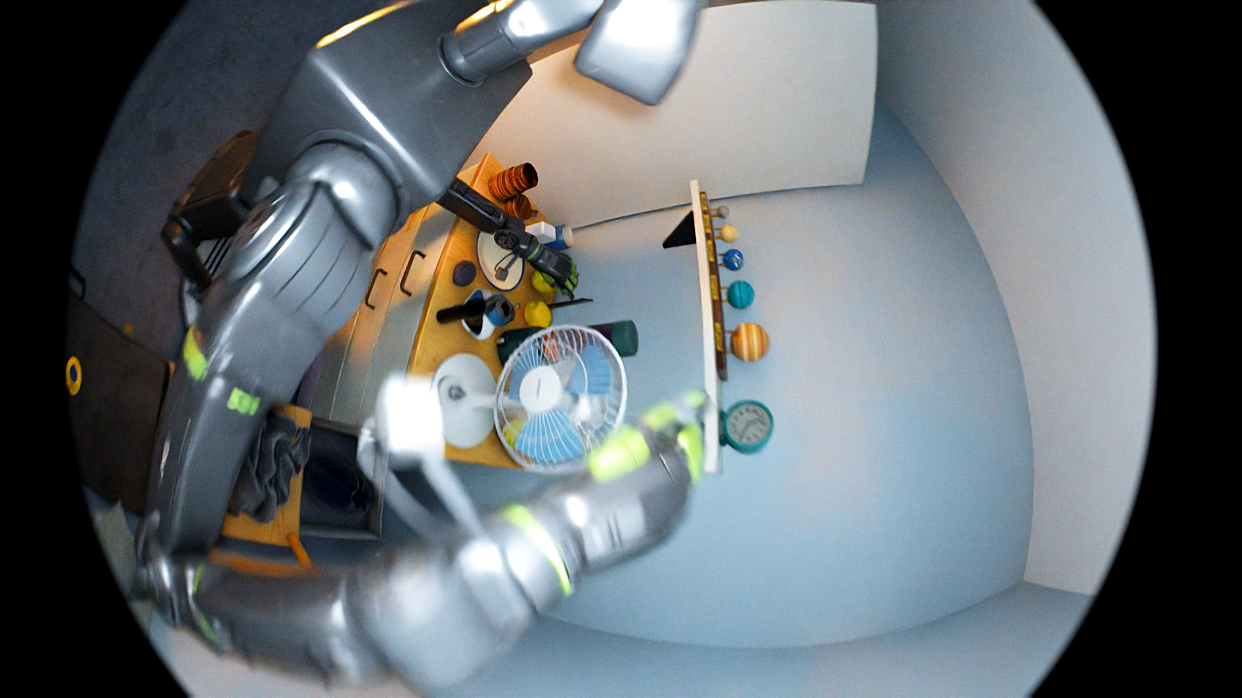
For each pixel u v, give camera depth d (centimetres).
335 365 78.9
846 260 79.1
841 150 73.0
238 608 5.8
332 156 15.1
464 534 14.7
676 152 86.4
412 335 64.2
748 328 71.4
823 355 74.0
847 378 69.5
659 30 14.5
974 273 58.6
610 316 103.1
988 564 32.2
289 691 11.8
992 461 42.7
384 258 87.5
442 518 100.3
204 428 9.6
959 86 39.1
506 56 20.5
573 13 17.5
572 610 73.3
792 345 78.3
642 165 92.3
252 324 11.9
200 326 9.8
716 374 70.0
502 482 96.5
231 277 11.0
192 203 20.4
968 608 29.6
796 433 70.5
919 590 41.2
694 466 22.5
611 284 107.5
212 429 10.3
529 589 12.9
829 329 75.4
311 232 13.9
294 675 16.0
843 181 83.4
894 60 65.8
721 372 72.1
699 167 90.6
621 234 114.1
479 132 25.2
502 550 13.5
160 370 23.3
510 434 78.1
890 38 59.3
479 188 79.5
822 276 80.7
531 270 100.6
